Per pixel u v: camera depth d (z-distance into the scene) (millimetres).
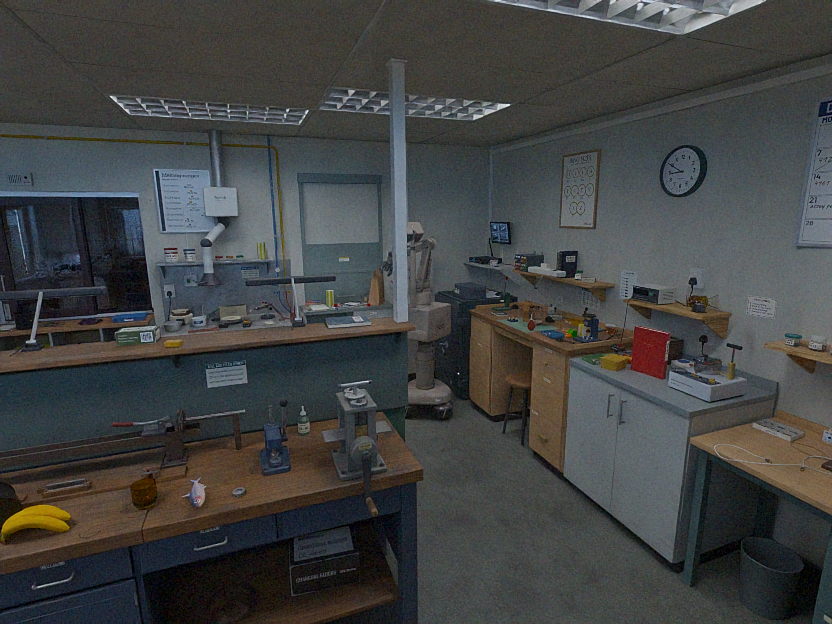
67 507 1633
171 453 1910
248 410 2174
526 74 2337
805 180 2165
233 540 1668
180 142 3814
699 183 2661
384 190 4555
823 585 1691
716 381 2276
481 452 3561
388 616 2116
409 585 1991
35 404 1862
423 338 3904
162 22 1677
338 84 2498
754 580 2091
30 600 1481
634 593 2234
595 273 3541
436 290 4966
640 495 2480
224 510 1610
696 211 2715
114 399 1961
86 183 3679
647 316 3069
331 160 4320
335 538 2141
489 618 2102
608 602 2183
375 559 2214
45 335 3768
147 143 3775
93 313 3909
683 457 2208
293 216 4293
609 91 2675
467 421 4093
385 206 4589
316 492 1718
